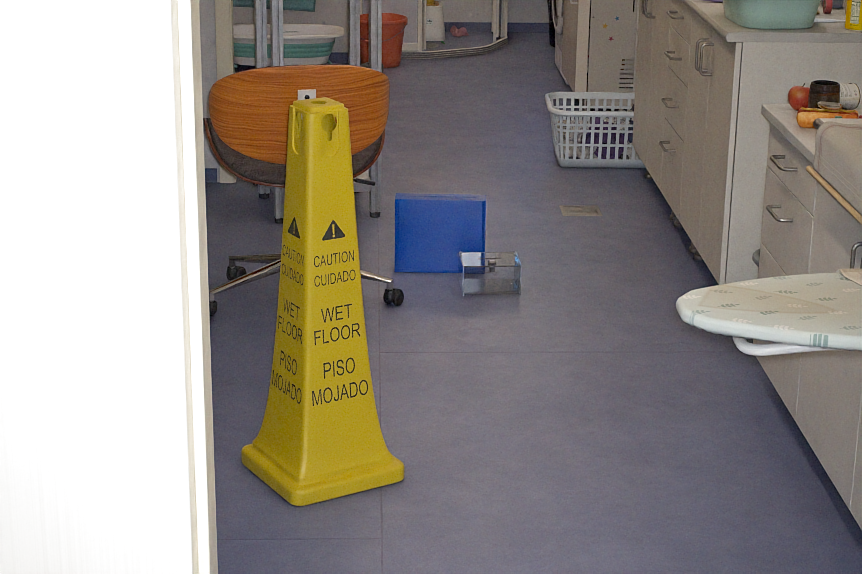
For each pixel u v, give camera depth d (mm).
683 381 4671
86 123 1381
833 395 3803
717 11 5204
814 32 4860
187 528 1522
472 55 9314
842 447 3730
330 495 3924
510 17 9994
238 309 5205
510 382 4649
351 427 3963
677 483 4037
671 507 3912
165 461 1495
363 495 3955
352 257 3870
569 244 5902
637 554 3687
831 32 4863
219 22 6433
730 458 4180
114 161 1398
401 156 7085
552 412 4448
